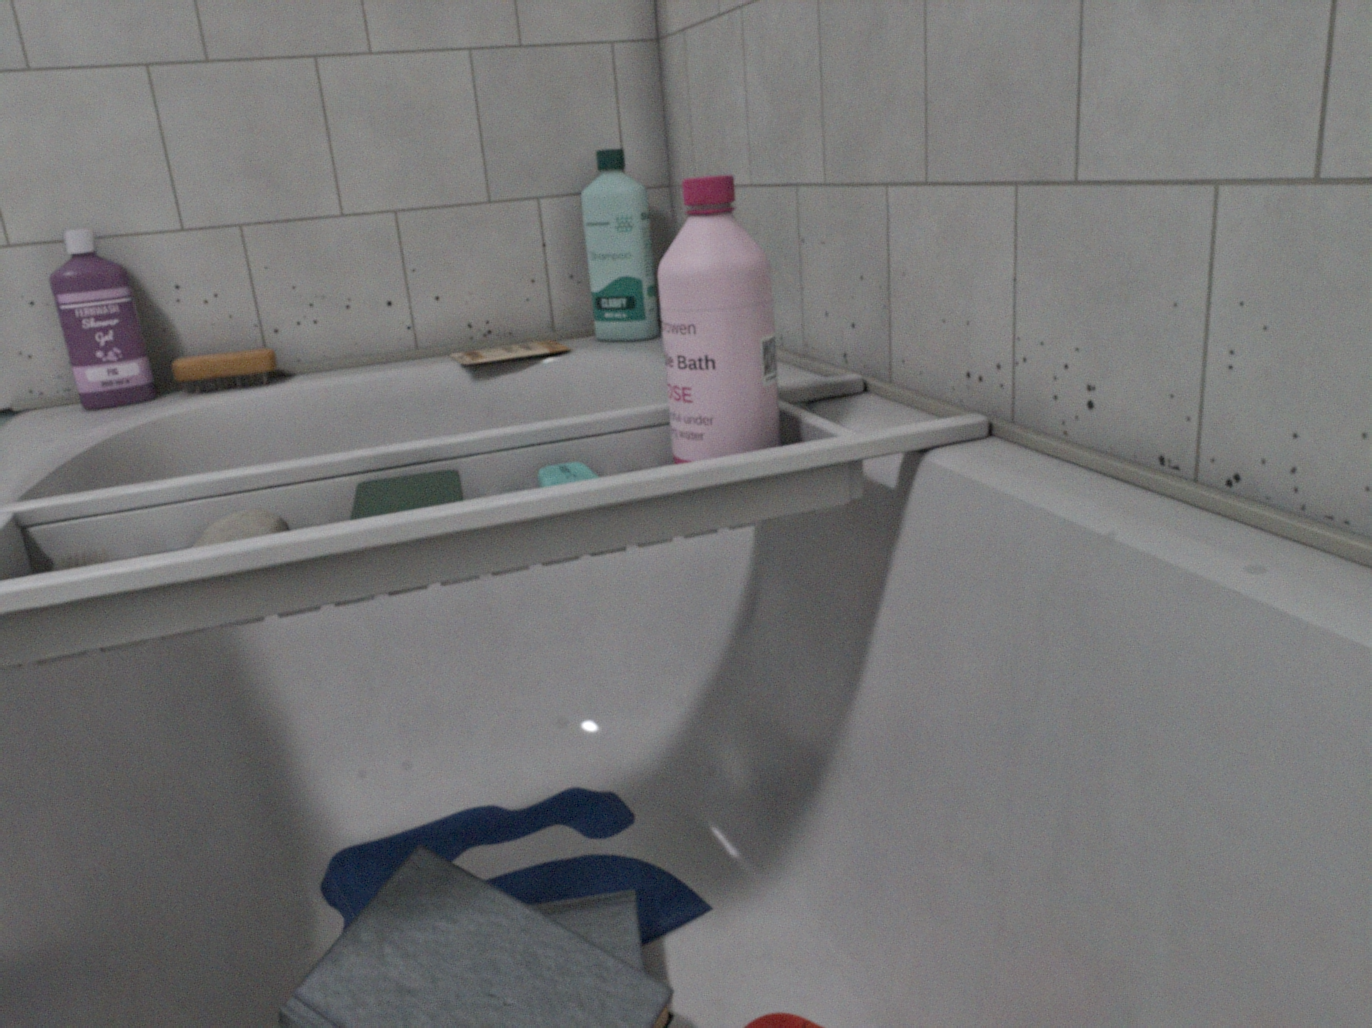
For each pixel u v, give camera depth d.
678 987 0.834
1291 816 0.436
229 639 1.035
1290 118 0.456
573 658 1.157
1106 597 0.525
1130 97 0.539
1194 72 0.499
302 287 1.111
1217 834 0.475
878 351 0.827
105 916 0.725
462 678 1.132
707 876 0.951
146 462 0.965
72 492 0.846
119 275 1.005
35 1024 0.583
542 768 1.113
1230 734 0.461
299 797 1.048
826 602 0.825
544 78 1.136
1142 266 0.551
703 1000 0.818
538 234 1.177
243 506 0.700
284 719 1.064
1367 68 0.420
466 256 1.158
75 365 1.008
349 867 0.983
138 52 1.009
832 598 0.814
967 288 0.701
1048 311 0.628
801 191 0.903
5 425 0.984
